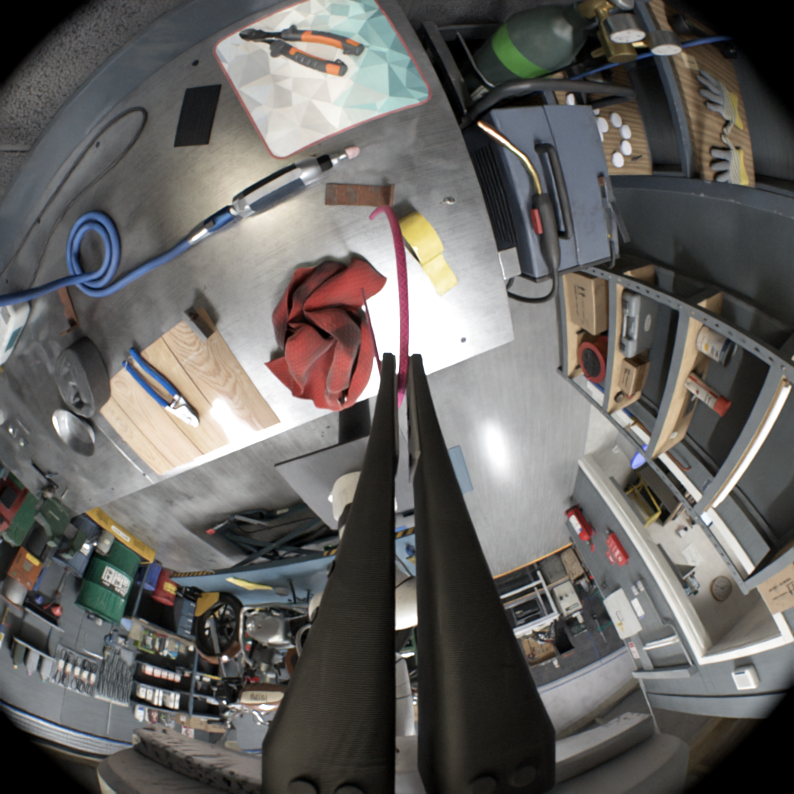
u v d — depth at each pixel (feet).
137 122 0.663
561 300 4.330
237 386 1.585
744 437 1.406
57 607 3.674
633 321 2.970
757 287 1.240
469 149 1.594
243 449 5.606
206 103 0.723
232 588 5.780
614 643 12.358
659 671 3.042
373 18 0.583
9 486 2.525
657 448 3.017
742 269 1.361
